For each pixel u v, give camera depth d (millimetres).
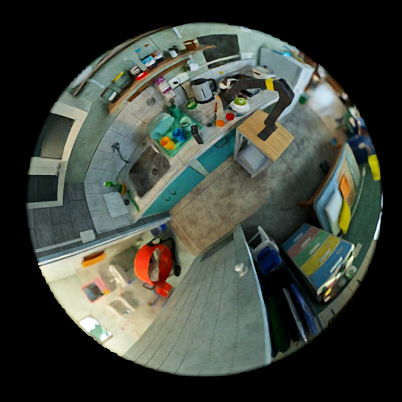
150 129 653
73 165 400
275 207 1346
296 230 1264
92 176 659
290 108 962
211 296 469
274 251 868
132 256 1855
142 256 1129
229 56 338
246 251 692
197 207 1598
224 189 1502
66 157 207
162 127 701
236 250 823
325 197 761
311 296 429
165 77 413
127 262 1646
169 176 803
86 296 412
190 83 517
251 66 487
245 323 185
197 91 578
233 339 131
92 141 445
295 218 1269
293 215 1277
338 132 752
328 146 966
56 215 233
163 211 1510
